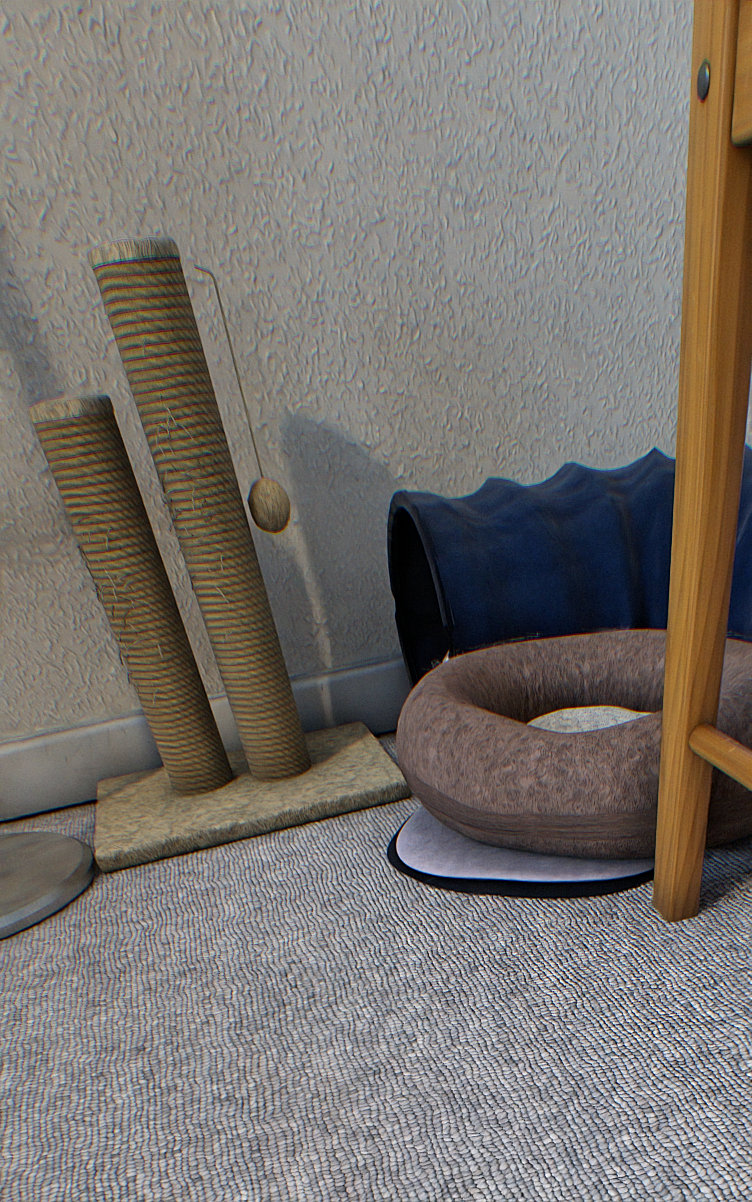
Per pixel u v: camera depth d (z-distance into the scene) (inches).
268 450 33.32
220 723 38.63
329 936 26.90
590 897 26.87
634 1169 18.00
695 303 15.73
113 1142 20.58
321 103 27.95
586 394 35.69
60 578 33.70
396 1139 19.52
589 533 31.86
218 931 27.99
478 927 26.26
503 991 23.50
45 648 35.01
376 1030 22.81
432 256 31.29
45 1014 25.34
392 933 26.59
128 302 24.98
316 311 31.18
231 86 27.07
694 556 18.27
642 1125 18.96
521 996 23.22
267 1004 24.37
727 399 16.37
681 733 21.12
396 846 30.27
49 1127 21.30
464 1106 20.11
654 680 29.40
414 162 29.56
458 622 31.25
